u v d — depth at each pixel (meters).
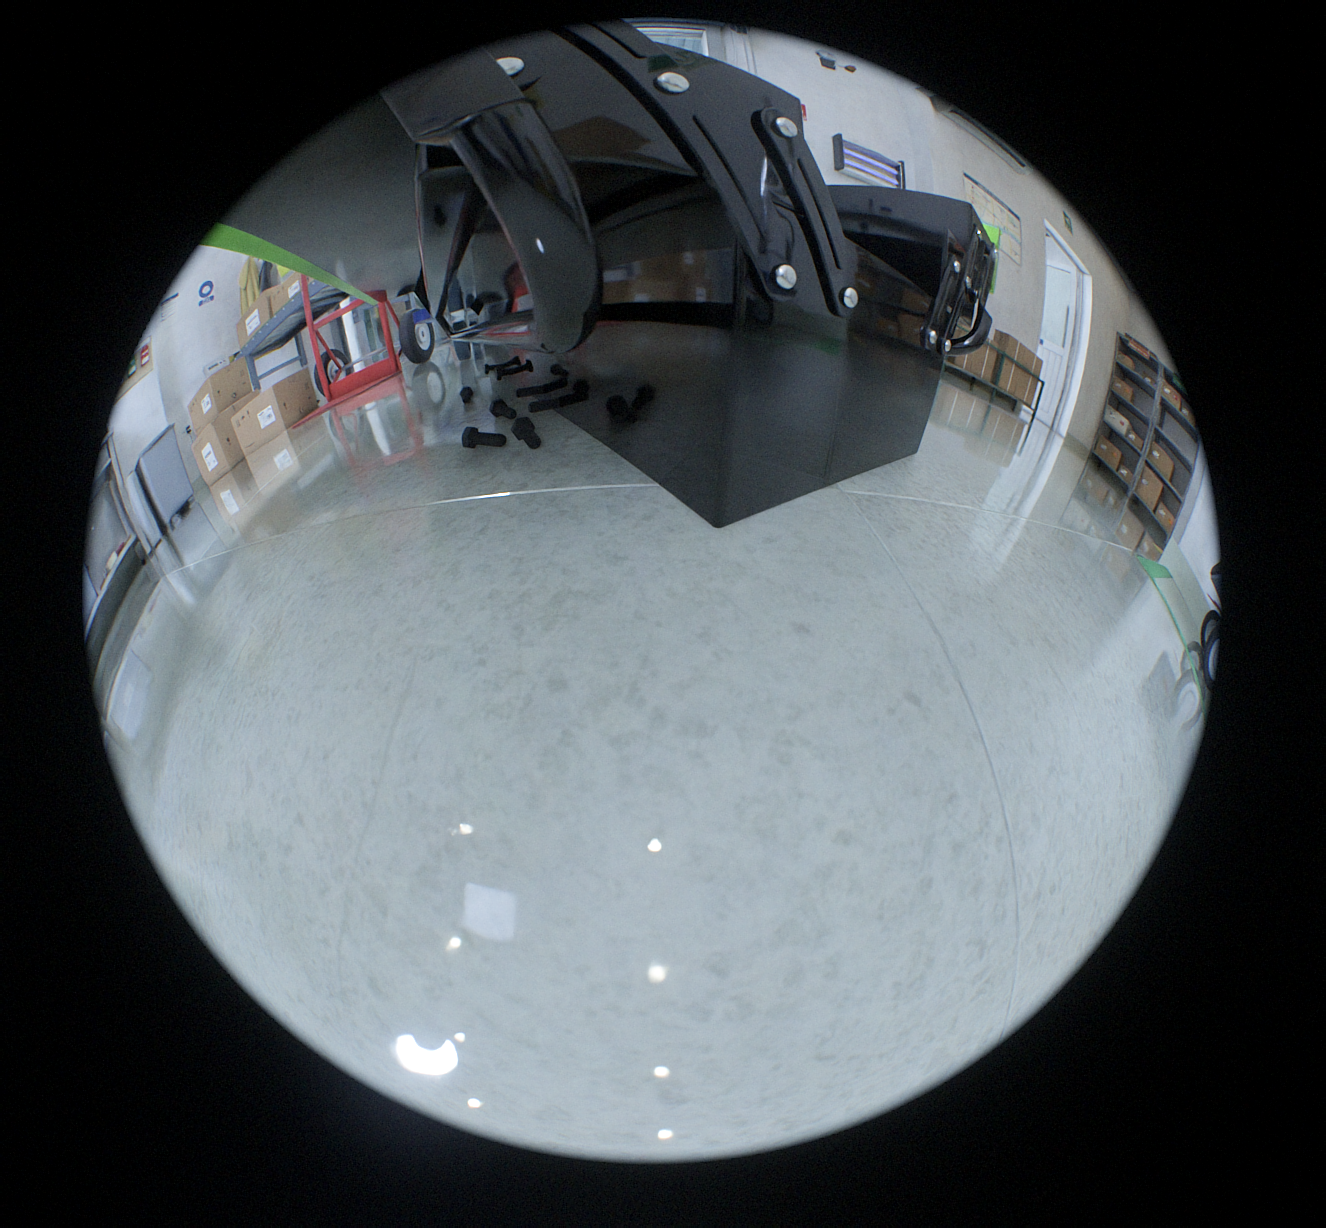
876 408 0.128
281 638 0.086
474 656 0.086
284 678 0.075
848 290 0.072
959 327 1.110
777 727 0.072
